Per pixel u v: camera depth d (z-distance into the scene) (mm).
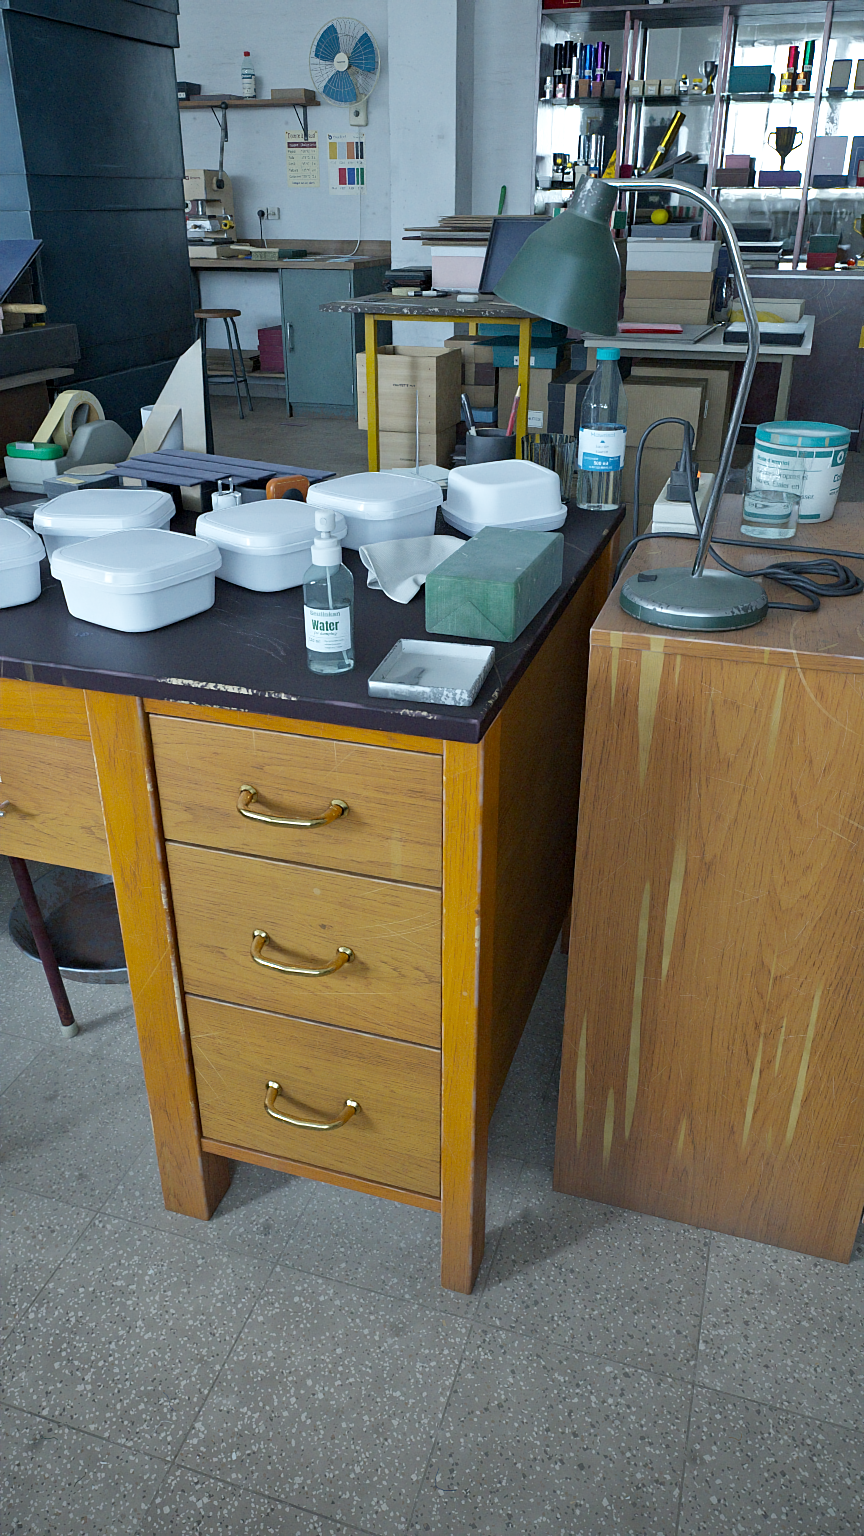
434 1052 1155
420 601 1209
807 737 1063
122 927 1206
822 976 1173
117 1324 1267
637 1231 1381
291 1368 1219
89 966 1851
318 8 6127
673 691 1084
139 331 2218
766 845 1126
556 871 1619
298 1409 1178
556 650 1365
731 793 1113
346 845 1071
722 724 1084
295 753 1042
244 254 6643
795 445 1377
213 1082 1283
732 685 1063
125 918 1198
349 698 974
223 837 1115
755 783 1100
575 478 3467
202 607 1165
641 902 1202
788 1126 1273
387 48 6108
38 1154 1492
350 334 6201
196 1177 1358
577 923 1240
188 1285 1312
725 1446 1143
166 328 2311
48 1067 1642
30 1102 1578
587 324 988
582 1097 1350
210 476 1519
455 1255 1273
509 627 1085
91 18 1914
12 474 1659
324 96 6314
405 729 958
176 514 1543
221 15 6295
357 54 5972
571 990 1284
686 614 1060
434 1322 1269
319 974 1103
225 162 6644
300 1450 1139
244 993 1203
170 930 1188
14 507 1501
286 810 1075
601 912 1224
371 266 6233
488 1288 1309
